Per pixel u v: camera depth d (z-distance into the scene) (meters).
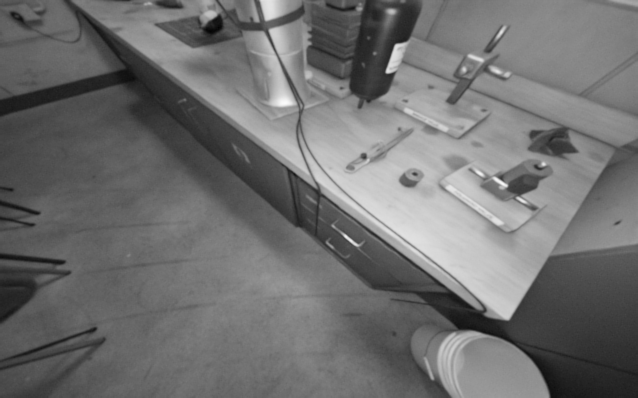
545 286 0.442
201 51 0.664
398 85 0.603
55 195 1.343
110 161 1.514
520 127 0.519
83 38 1.689
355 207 0.373
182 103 0.900
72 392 0.852
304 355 0.949
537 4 0.437
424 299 1.029
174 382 0.881
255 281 1.112
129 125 1.730
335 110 0.525
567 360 0.566
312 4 0.480
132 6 0.847
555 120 0.530
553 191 0.411
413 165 0.434
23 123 1.690
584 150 0.482
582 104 0.480
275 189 0.836
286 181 0.656
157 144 1.626
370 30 0.361
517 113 0.551
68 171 1.450
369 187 0.398
